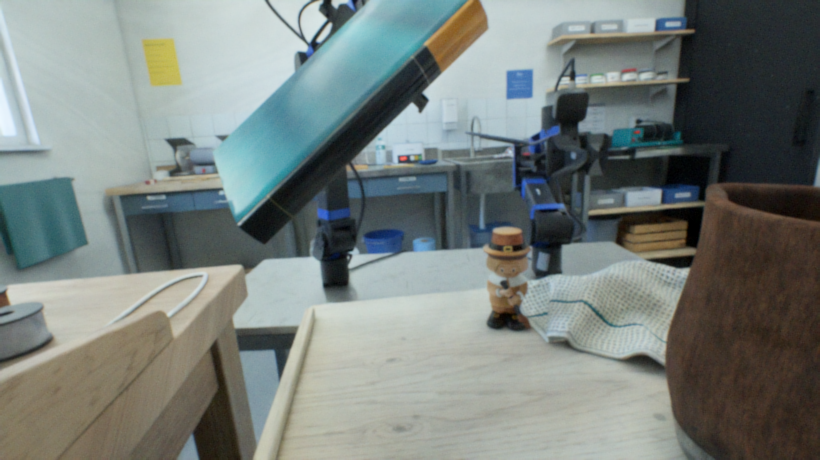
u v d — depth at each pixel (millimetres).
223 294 438
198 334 370
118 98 2415
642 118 2945
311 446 291
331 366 392
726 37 2486
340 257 811
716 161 2521
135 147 2550
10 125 1727
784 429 193
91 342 233
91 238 2082
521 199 3046
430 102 2797
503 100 2846
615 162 3052
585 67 2853
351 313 508
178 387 326
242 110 2686
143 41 2522
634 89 2929
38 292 460
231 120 2691
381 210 2954
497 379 355
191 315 369
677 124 2922
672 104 2986
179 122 2660
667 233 2709
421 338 435
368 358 402
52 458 199
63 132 1950
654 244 2718
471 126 2803
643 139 2794
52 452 199
